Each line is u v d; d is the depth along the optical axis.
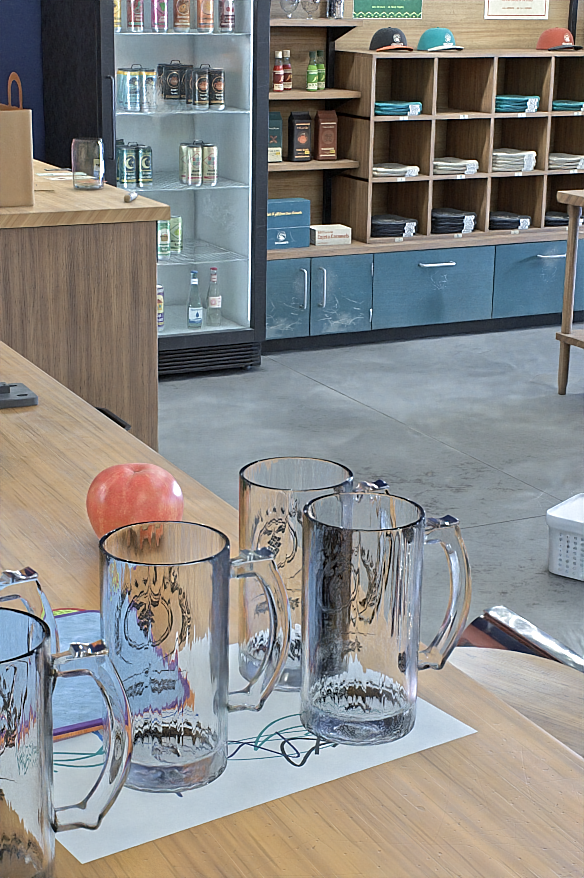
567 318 6.121
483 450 5.456
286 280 6.727
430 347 6.998
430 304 7.090
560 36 7.275
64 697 1.071
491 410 5.974
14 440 1.695
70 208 4.343
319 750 1.021
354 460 5.315
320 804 0.955
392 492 4.986
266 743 1.029
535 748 1.030
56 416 1.791
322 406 5.988
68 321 4.399
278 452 5.390
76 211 4.319
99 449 1.668
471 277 7.152
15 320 4.329
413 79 7.022
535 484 5.093
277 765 1.001
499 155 7.147
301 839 0.916
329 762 1.006
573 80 7.499
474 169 7.103
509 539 4.581
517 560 4.415
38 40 6.435
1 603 1.253
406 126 7.120
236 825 0.930
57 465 1.611
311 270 6.770
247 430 5.648
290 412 5.896
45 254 4.319
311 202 7.174
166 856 0.896
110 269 4.416
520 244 7.227
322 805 0.954
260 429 5.664
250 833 0.921
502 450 5.460
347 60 6.908
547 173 7.271
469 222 7.165
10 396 1.832
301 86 7.002
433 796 0.967
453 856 0.901
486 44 7.375
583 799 0.967
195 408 5.927
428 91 6.922
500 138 7.545
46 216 4.284
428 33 7.016
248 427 5.686
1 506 1.483
